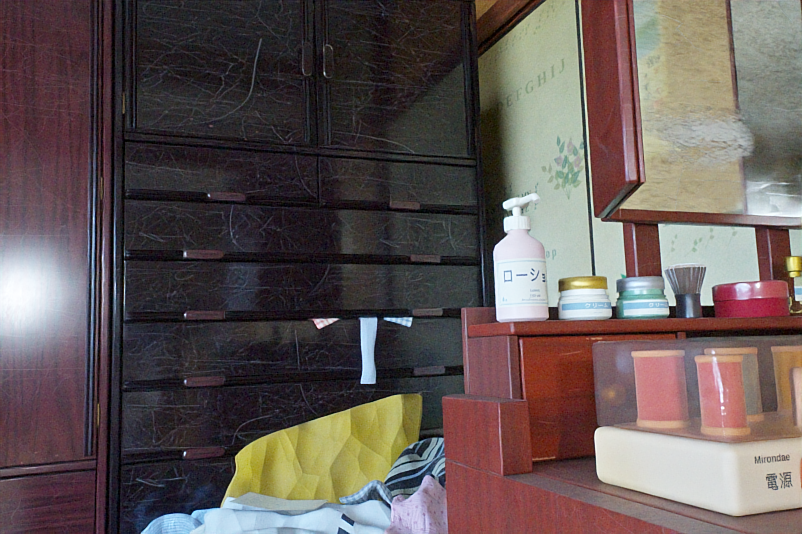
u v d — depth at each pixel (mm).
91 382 1639
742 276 1393
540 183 2127
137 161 1744
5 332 1596
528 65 2198
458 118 2098
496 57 2388
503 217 2331
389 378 1920
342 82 1972
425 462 1799
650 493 528
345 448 1761
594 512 506
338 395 1860
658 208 849
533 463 689
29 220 1640
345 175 1942
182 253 1752
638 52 866
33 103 1674
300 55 1936
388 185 1987
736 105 917
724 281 1434
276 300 1830
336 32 1984
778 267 936
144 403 1683
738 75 924
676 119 876
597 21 742
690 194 870
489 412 650
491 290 2401
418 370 1929
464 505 696
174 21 1819
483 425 661
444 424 740
